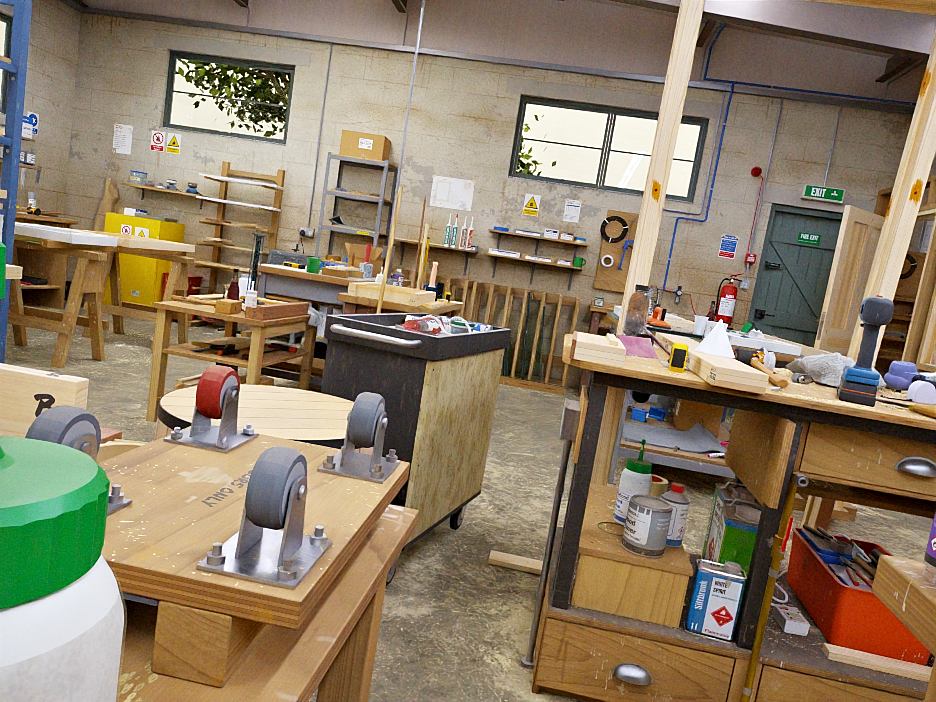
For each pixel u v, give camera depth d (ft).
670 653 5.713
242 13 23.430
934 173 20.972
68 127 24.556
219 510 1.642
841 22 16.276
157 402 12.013
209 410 2.096
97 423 1.528
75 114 24.628
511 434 15.274
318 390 16.620
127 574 1.329
